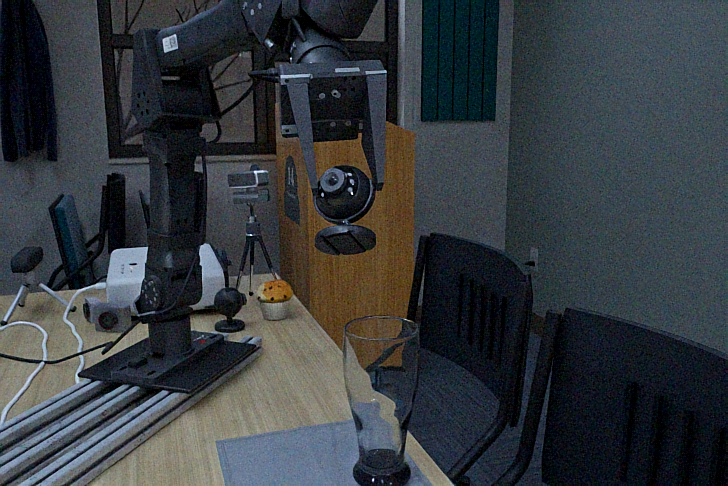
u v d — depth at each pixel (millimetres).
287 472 763
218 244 3192
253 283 1579
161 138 885
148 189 3044
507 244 3665
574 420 953
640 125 2634
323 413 911
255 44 803
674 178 2485
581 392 941
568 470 966
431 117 3395
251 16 719
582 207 3017
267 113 3246
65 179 2926
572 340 946
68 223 2508
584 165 2983
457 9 3331
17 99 2681
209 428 870
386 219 2686
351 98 639
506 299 1253
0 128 2810
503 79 3502
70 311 1369
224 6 761
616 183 2790
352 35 678
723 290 2307
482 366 1358
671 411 823
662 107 2518
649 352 850
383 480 720
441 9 3304
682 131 2433
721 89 2259
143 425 831
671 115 2478
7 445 800
